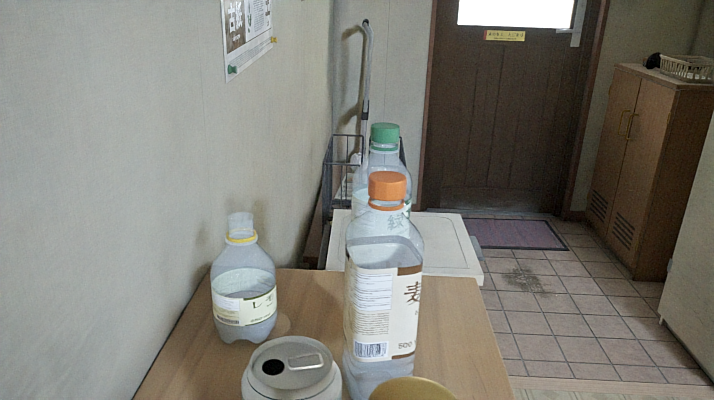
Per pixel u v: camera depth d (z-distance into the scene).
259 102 0.993
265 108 1.051
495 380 0.527
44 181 0.346
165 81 0.540
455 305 0.648
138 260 0.495
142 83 0.487
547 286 2.313
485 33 2.691
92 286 0.413
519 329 2.017
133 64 0.467
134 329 0.492
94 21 0.399
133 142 0.474
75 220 0.385
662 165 2.179
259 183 1.025
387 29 2.633
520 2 2.646
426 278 0.705
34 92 0.332
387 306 0.450
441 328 0.604
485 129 2.883
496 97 2.818
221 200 0.765
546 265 2.487
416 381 0.365
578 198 2.919
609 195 2.599
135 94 0.473
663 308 2.017
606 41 2.615
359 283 0.441
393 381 0.364
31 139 0.331
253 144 0.958
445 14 2.663
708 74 2.060
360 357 0.467
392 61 2.688
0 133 0.303
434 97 2.791
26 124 0.326
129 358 0.485
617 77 2.569
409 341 0.470
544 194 2.992
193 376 0.519
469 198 3.020
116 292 0.454
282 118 1.256
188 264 0.635
